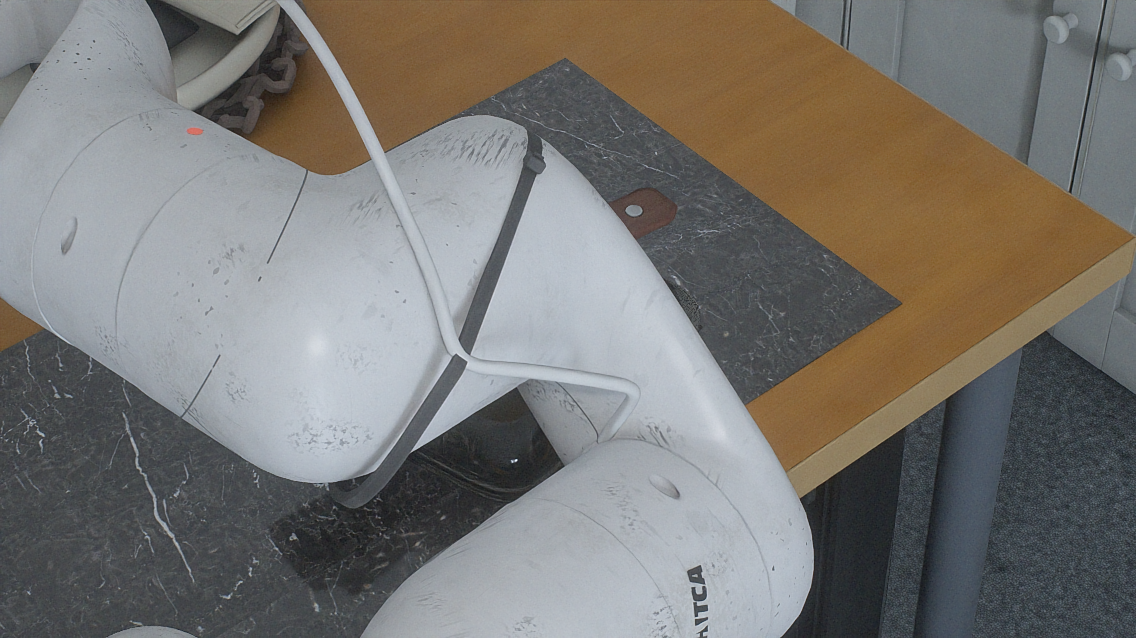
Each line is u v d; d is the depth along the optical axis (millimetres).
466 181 613
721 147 1531
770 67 1599
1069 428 2304
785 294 1416
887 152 1521
